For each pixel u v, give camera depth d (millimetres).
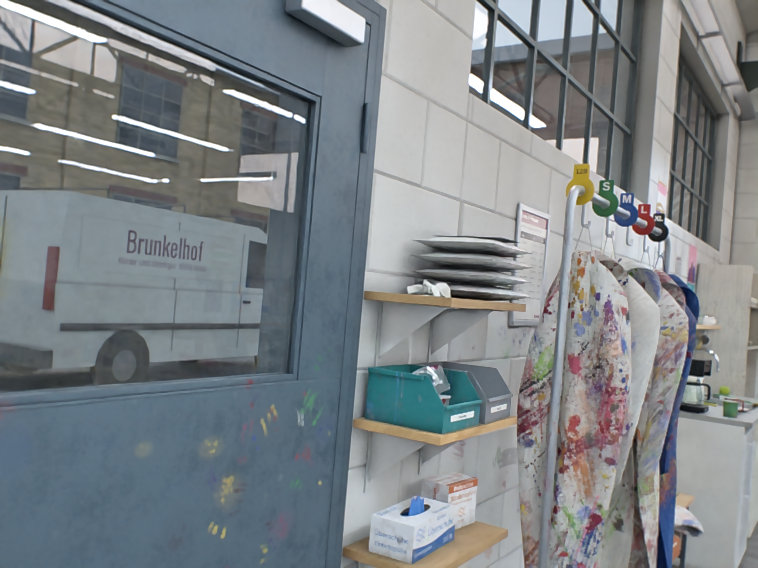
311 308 1591
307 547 1632
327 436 1670
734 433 4063
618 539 2370
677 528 3341
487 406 1856
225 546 1410
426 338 2063
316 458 1640
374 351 1839
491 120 2340
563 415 2116
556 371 2013
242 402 1425
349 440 1746
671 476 2966
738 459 4044
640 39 4266
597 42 3612
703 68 5514
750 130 7178
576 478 2083
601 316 2089
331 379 1669
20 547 1052
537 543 2157
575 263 2158
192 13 1259
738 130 7175
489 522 2526
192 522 1333
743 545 4306
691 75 5604
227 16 1329
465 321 2025
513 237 2551
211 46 1301
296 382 1562
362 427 1754
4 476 1025
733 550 4031
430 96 1999
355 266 1723
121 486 1195
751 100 7190
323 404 1650
